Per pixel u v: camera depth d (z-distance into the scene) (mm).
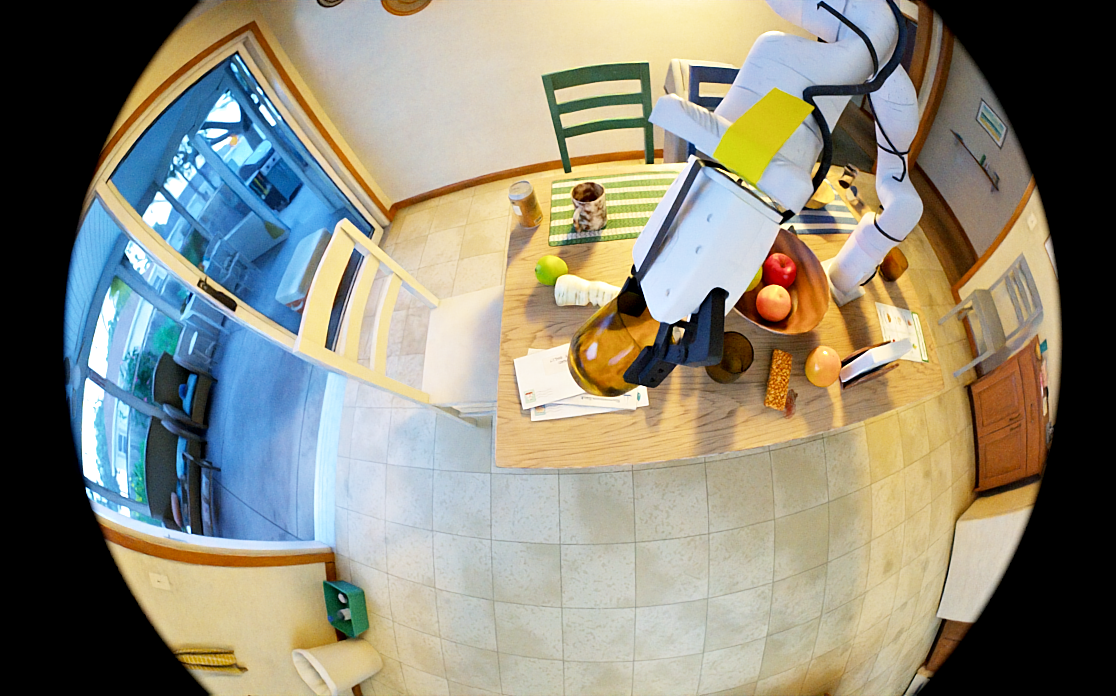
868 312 510
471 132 1690
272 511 1346
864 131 1843
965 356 818
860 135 1812
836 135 1828
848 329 510
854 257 448
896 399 416
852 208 630
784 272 523
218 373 2157
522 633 940
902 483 784
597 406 560
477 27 1021
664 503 1097
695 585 921
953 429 723
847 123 1919
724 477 1086
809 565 812
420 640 945
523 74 1340
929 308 1050
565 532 1119
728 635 771
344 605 1031
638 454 517
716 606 855
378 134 1559
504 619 980
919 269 1161
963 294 862
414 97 1372
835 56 66
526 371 608
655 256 213
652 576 978
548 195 820
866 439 956
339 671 578
